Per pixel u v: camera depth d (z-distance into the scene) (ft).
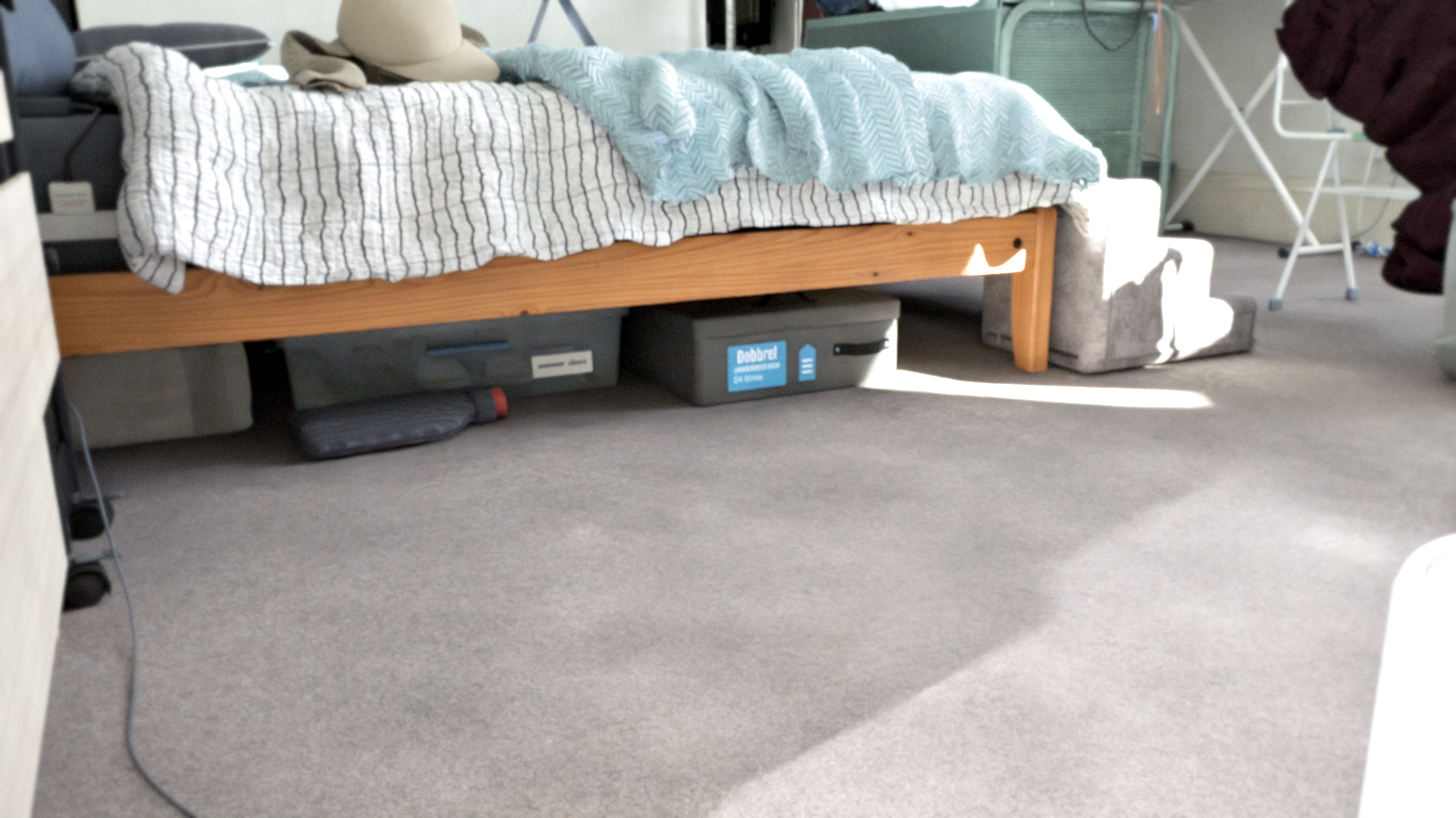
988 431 6.040
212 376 6.024
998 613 3.934
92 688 3.492
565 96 5.679
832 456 5.647
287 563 4.411
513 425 6.227
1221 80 13.962
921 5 8.406
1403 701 1.709
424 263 5.368
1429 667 1.641
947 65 8.285
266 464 5.603
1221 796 2.909
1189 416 6.285
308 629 3.862
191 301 5.085
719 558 4.419
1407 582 1.760
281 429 6.191
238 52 6.888
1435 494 5.050
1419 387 6.848
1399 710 1.721
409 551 4.515
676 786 2.968
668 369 6.838
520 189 5.590
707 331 6.425
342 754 3.127
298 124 5.144
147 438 5.940
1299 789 2.936
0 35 4.190
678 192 5.811
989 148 6.705
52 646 3.191
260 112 5.113
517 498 5.098
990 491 5.134
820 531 4.683
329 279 5.227
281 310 5.257
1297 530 4.652
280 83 7.255
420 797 2.932
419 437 5.805
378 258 5.315
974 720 3.267
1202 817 2.826
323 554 4.494
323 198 5.203
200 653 3.704
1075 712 3.305
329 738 3.206
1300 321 8.816
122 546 4.595
